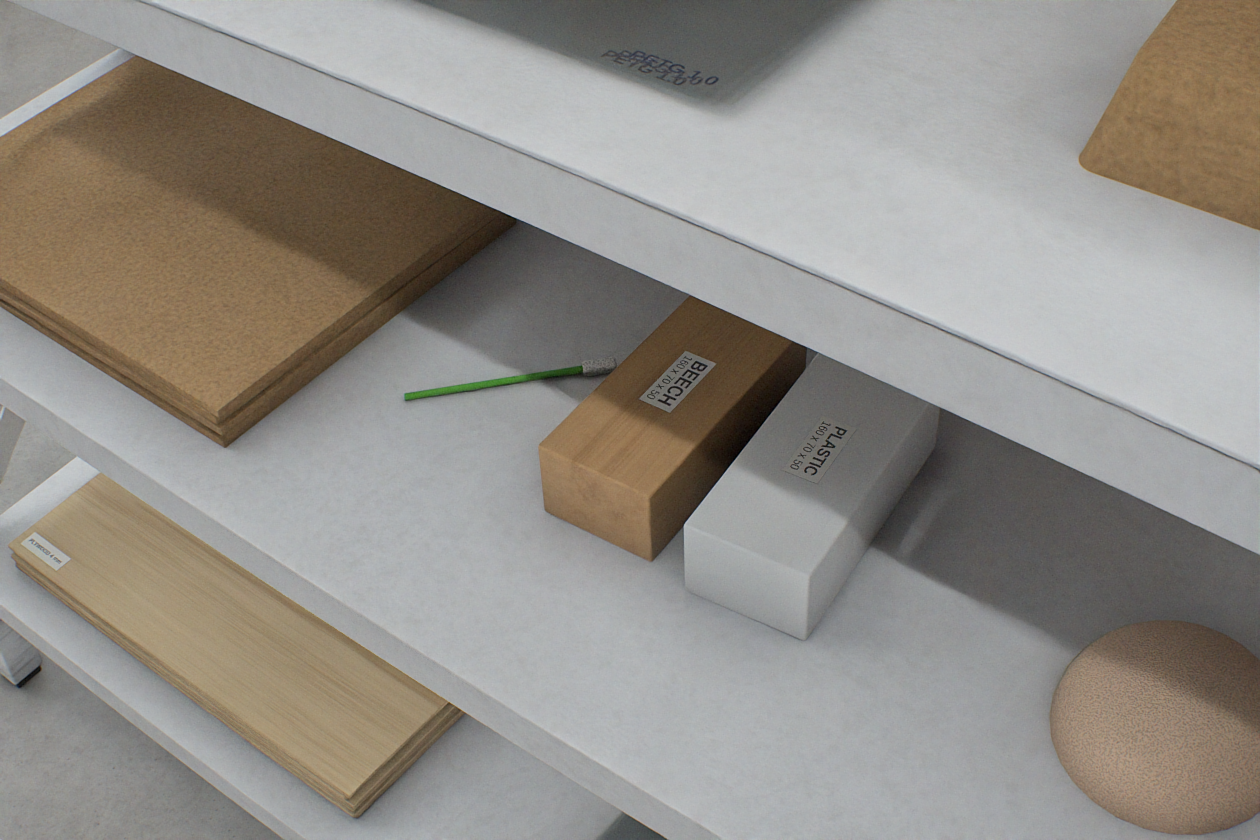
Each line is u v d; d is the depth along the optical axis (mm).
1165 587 832
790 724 782
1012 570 846
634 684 804
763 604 817
